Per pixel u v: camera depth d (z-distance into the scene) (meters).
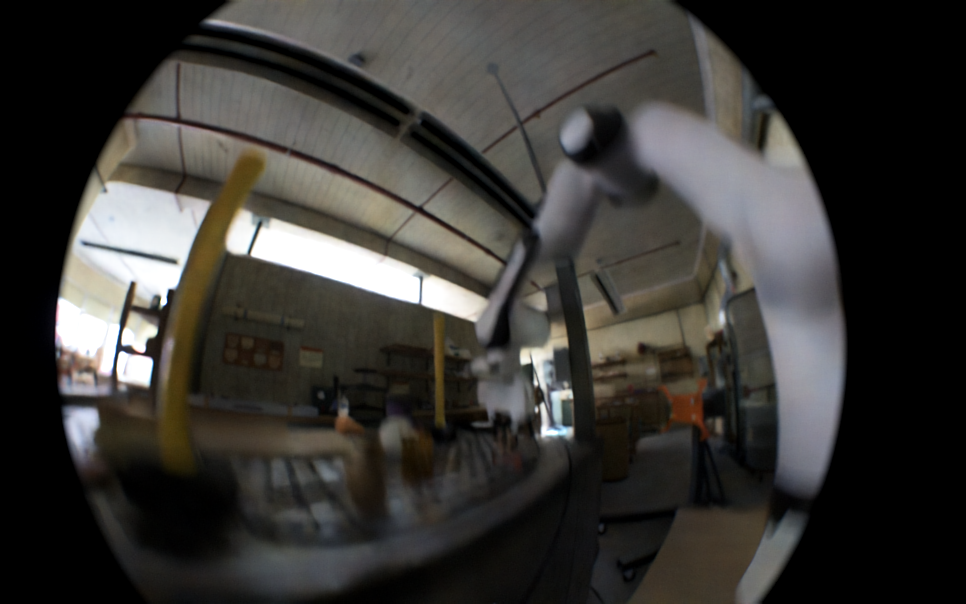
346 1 0.477
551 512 0.285
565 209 0.364
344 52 0.857
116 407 0.097
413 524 0.190
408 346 2.936
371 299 2.980
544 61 0.968
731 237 0.113
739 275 1.516
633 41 0.560
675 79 0.668
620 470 1.956
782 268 0.053
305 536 0.134
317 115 1.323
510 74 1.124
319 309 2.472
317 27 0.600
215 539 0.088
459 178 1.727
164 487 0.078
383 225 2.925
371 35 0.777
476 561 0.170
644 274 3.868
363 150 1.794
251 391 1.809
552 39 0.779
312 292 2.437
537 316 0.497
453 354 3.503
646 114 0.169
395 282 4.506
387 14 0.641
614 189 0.303
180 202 1.308
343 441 0.523
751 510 0.131
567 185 0.349
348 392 2.554
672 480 1.505
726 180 0.097
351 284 2.792
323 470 0.332
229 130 1.011
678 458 1.973
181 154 0.944
